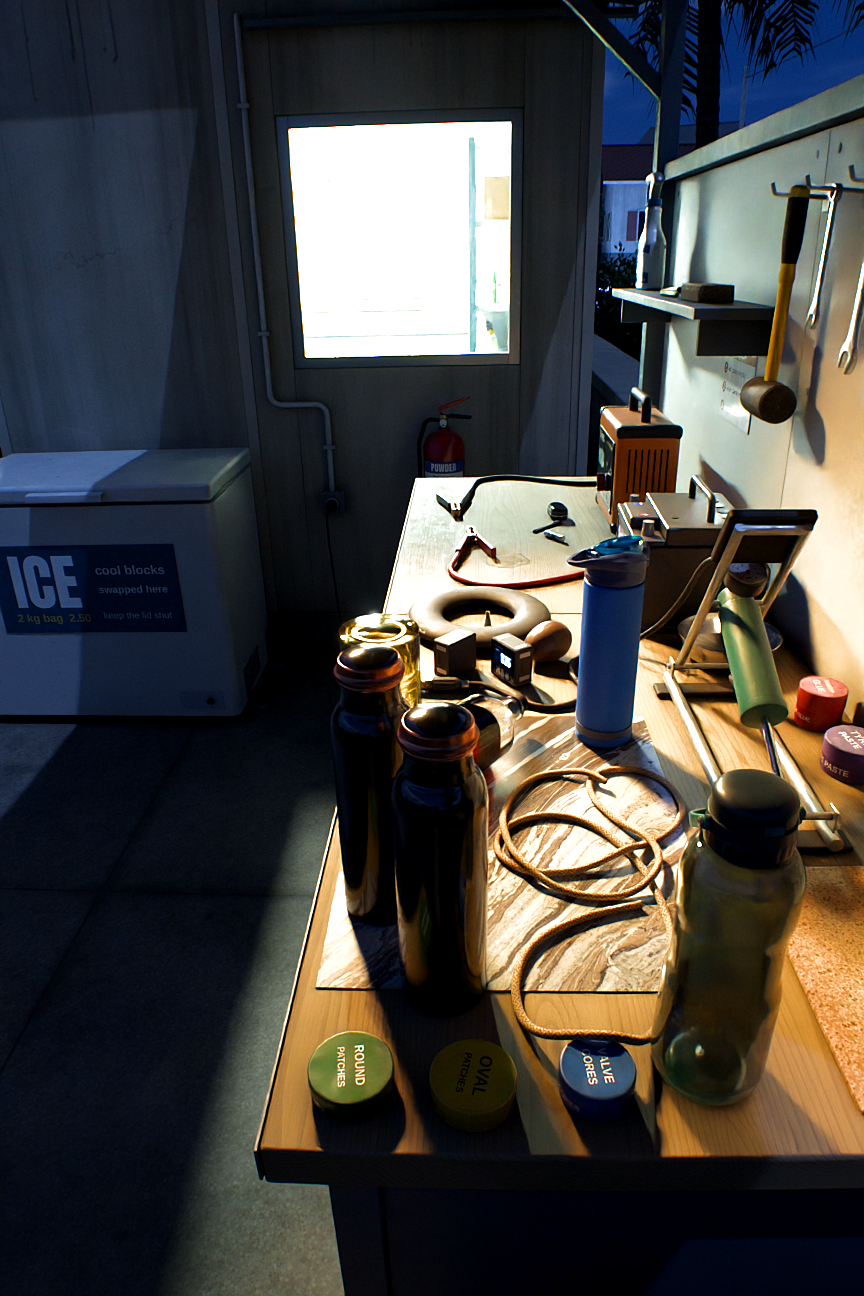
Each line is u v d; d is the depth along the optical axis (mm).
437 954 637
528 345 2874
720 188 1595
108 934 1976
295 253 2788
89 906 2064
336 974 709
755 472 1431
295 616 3337
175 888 2123
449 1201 621
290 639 3382
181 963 1891
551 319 2834
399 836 607
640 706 1119
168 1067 1639
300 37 2501
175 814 2409
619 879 809
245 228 2746
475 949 648
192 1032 1717
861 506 1034
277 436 3044
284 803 2450
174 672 2778
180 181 2690
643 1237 634
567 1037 613
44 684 2818
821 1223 621
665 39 1836
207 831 2335
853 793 927
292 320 2882
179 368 2951
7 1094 1580
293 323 2886
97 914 2038
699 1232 630
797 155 1207
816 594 1177
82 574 2636
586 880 809
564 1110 589
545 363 2898
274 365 2936
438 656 1193
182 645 2733
